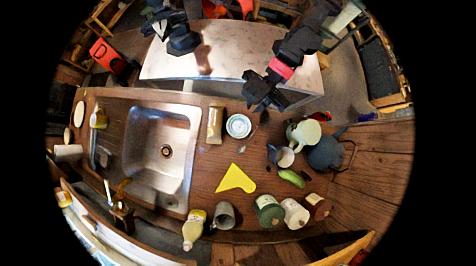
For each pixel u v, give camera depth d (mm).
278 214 356
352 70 1552
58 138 496
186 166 476
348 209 347
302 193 492
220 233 429
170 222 419
